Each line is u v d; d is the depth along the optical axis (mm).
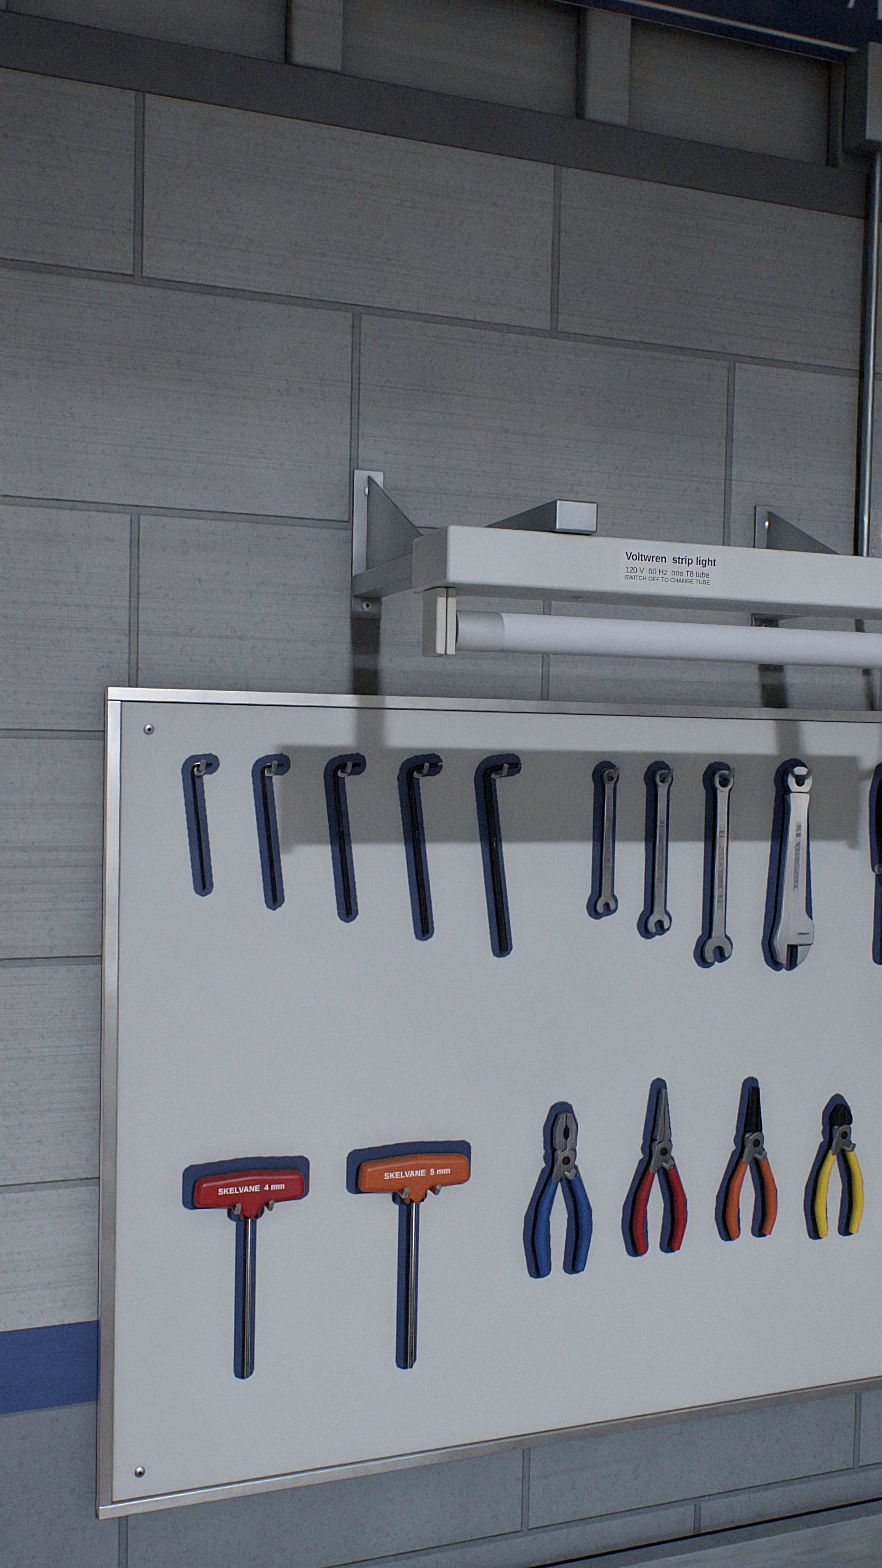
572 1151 1376
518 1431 1387
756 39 1426
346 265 1290
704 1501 1486
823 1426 1534
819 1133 1493
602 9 1367
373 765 1303
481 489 1346
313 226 1278
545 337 1361
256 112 1256
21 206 1191
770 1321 1483
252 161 1256
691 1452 1478
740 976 1450
